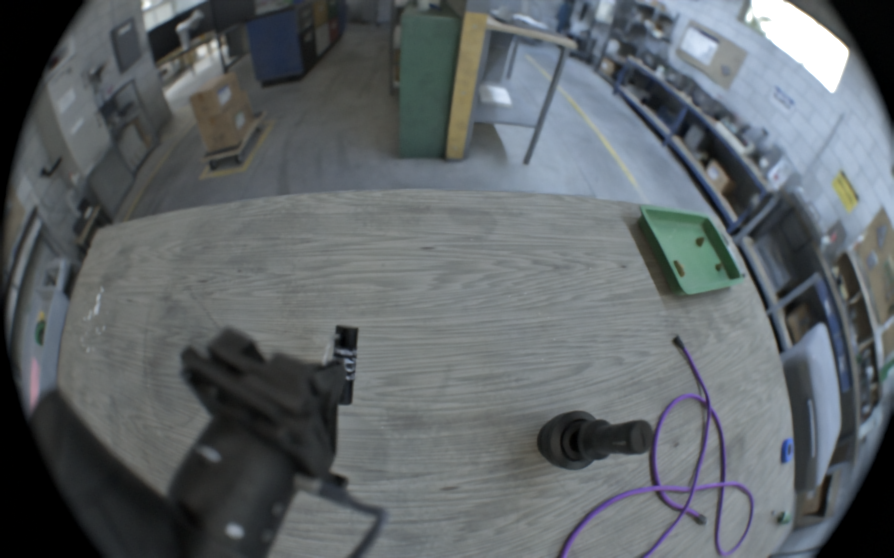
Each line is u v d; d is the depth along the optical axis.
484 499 0.229
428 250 0.385
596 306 0.372
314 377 0.105
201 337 0.265
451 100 1.405
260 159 1.602
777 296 1.396
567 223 0.452
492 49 1.671
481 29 1.027
